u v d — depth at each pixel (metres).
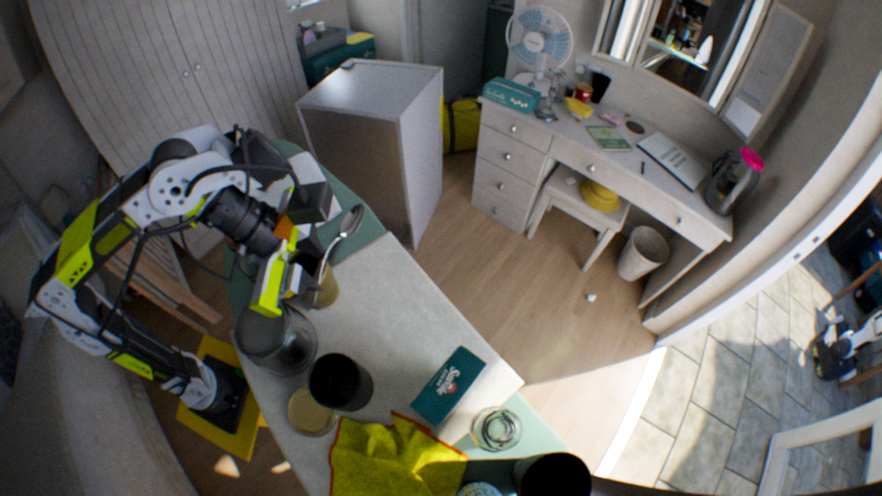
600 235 1.696
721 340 1.309
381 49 2.094
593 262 1.642
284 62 1.388
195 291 1.426
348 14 2.021
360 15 1.958
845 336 0.867
